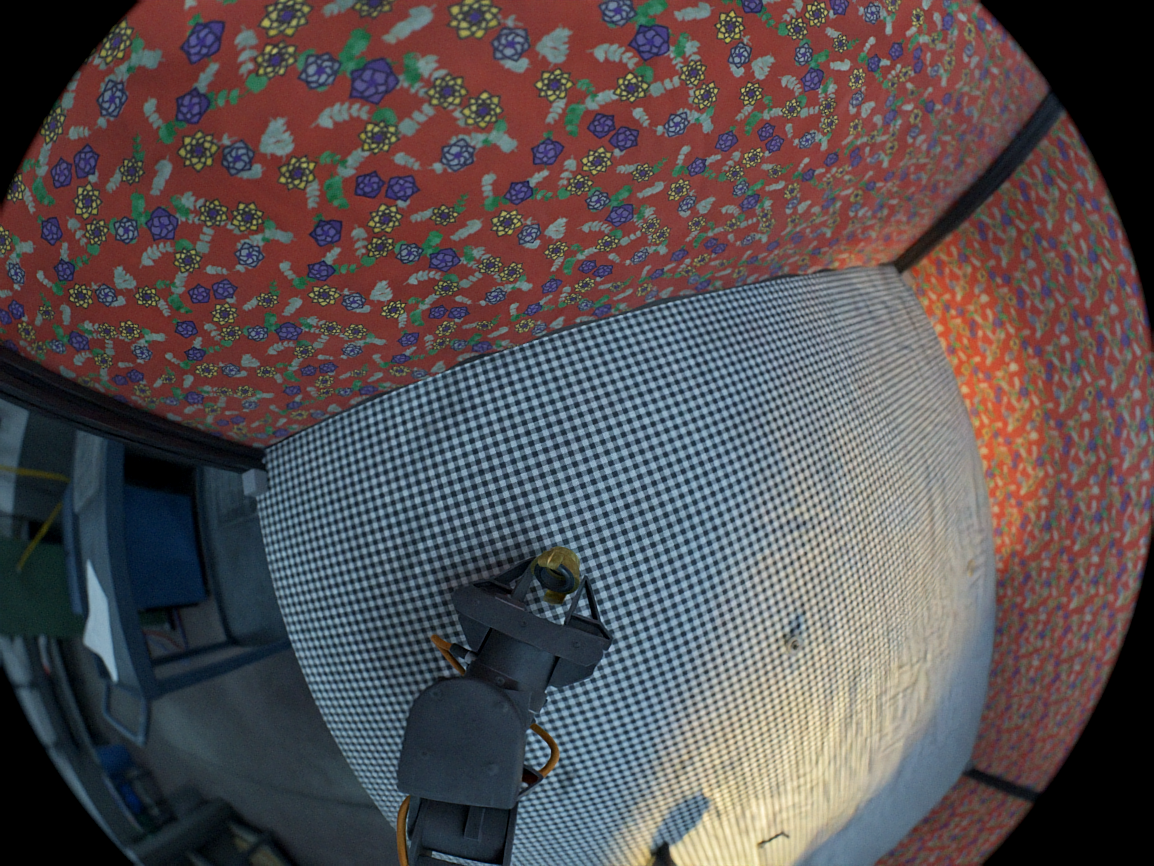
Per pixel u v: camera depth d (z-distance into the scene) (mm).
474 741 119
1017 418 240
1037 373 173
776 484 352
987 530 315
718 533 341
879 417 372
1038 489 187
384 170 141
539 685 197
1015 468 253
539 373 383
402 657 308
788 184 227
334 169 123
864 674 282
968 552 310
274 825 558
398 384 374
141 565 576
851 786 219
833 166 199
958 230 262
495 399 376
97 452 271
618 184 208
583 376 382
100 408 109
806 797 229
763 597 322
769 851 196
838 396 379
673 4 72
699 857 213
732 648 309
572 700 299
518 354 389
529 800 260
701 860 209
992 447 318
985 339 291
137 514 630
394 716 288
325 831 622
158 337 130
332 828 639
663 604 324
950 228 268
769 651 305
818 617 311
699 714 290
